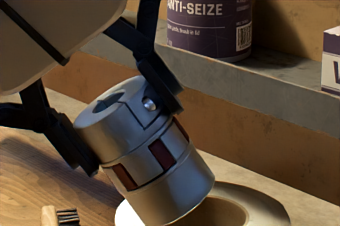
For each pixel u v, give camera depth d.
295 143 0.846
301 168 0.846
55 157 1.181
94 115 0.540
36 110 0.538
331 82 0.686
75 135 0.550
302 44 0.820
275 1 0.836
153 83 0.537
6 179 1.116
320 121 0.677
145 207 0.539
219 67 0.749
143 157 0.528
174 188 0.533
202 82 0.768
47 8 0.521
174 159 0.535
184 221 0.835
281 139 0.859
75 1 0.523
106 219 1.011
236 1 0.793
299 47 0.823
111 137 0.526
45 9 0.521
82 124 0.538
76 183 1.103
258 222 0.780
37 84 0.537
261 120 0.874
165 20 0.951
